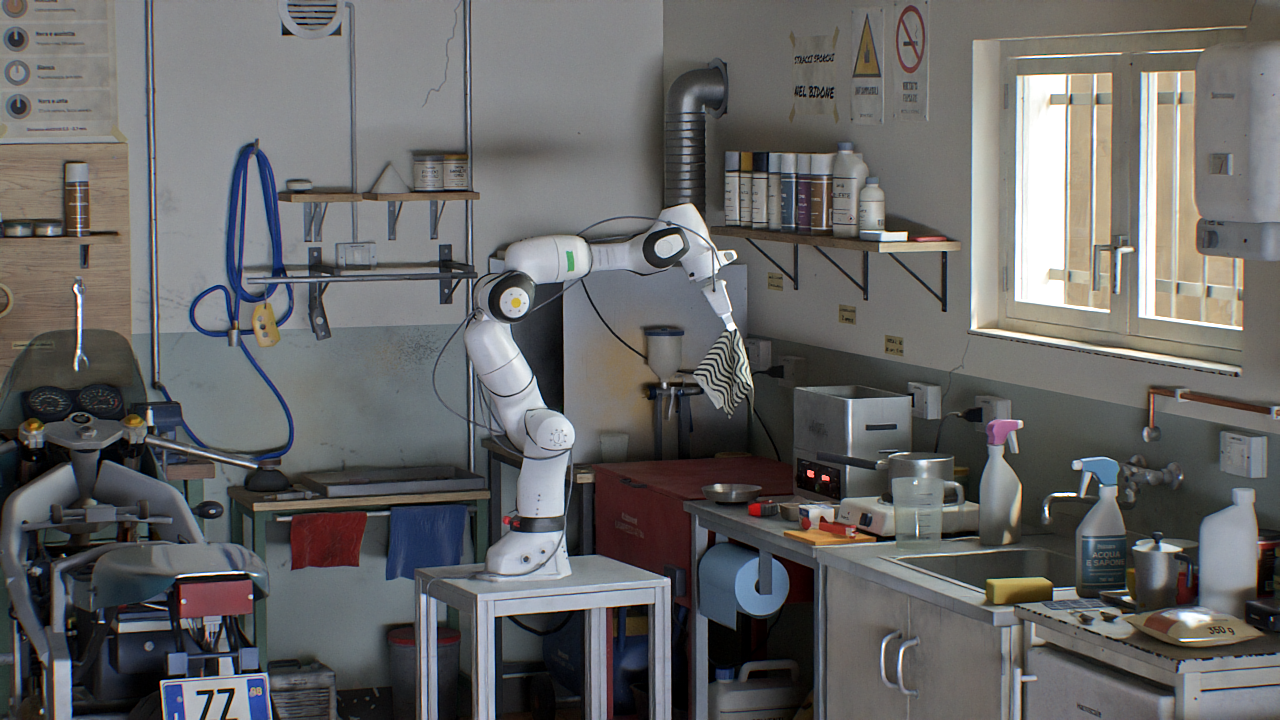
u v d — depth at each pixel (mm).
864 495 6796
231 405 8393
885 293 7310
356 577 8565
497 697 8687
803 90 7754
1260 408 5634
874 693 6060
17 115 8112
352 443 8527
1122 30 6134
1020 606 5419
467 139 8542
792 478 7451
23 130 8121
